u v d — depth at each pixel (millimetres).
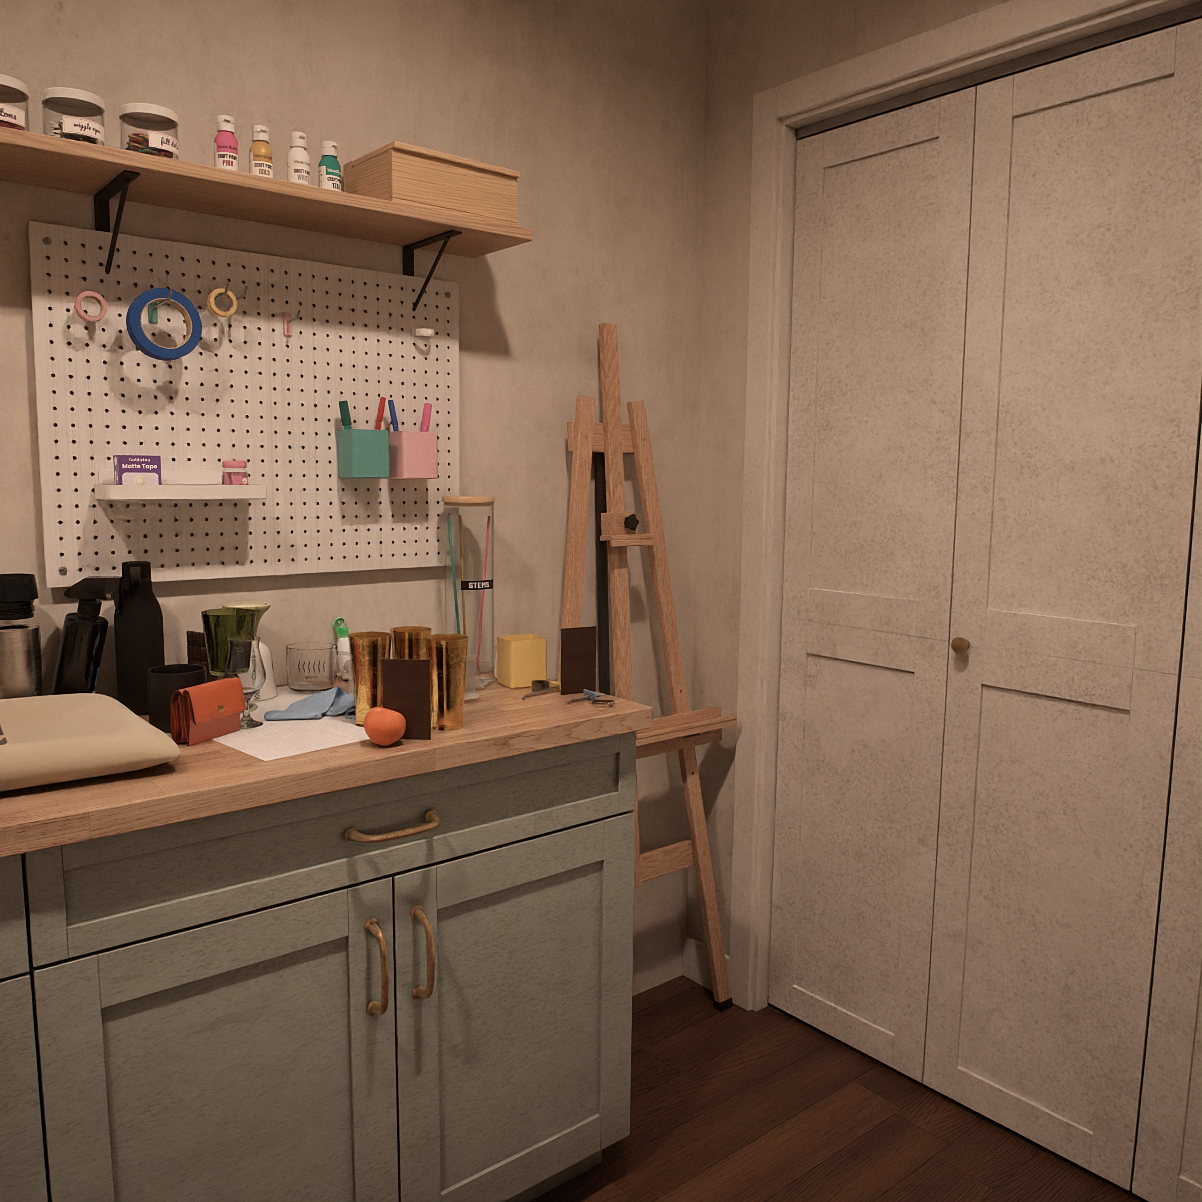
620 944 1768
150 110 1478
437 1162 1562
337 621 1913
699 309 2439
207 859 1290
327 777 1345
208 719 1442
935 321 2001
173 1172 1301
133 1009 1248
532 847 1620
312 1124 1425
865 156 2100
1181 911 1715
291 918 1365
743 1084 2165
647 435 2280
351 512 1892
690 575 2512
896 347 2083
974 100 1902
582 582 2167
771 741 2392
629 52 2224
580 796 1684
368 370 1884
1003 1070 2005
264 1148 1381
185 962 1277
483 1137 1626
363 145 1854
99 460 1604
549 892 1662
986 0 1830
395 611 1997
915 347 2049
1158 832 1737
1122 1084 1812
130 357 1617
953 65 1888
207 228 1693
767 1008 2480
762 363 2285
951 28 1869
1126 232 1715
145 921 1240
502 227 1826
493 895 1589
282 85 1747
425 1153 1546
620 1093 1807
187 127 1655
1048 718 1886
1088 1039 1865
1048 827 1900
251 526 1773
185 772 1306
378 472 1842
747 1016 2442
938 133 1965
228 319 1710
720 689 2483
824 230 2201
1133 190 1701
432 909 1509
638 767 2466
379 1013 1434
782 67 2201
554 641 2260
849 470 2196
